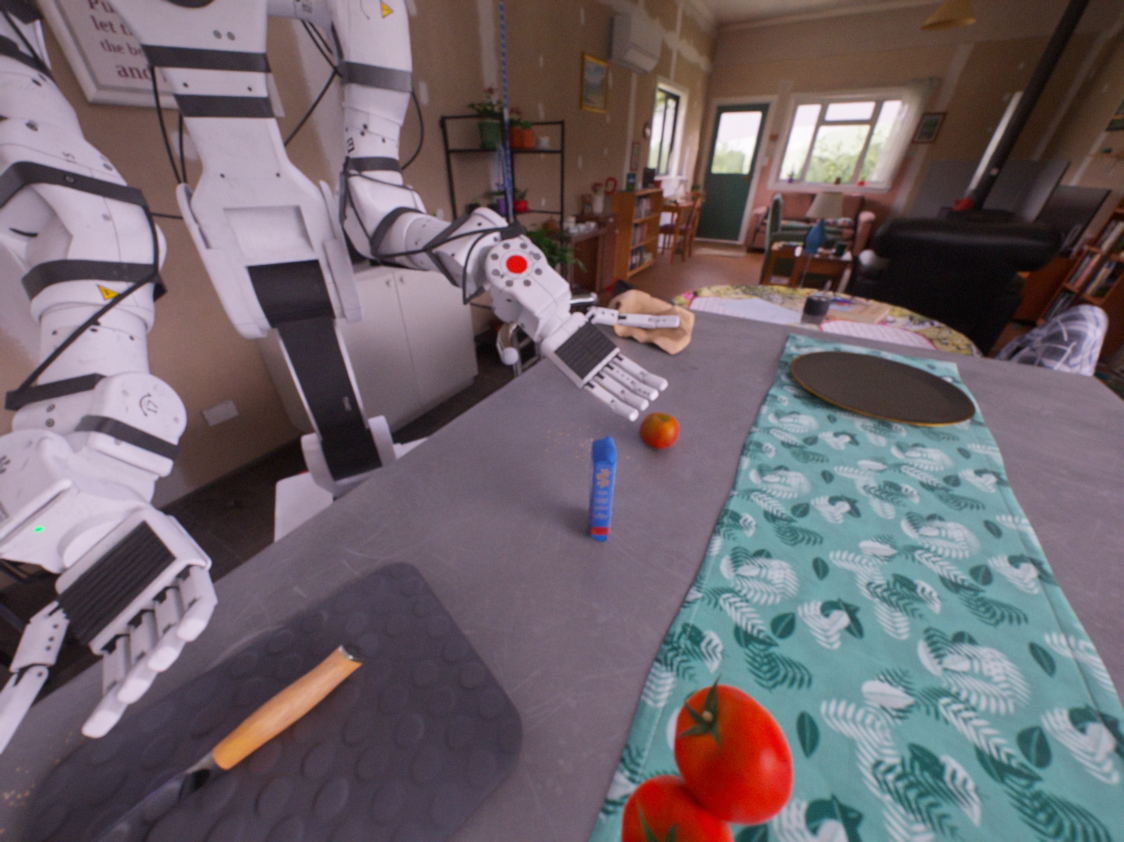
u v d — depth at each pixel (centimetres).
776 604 36.5
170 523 34.7
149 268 46.5
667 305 99.0
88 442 35.3
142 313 45.4
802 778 26.3
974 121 504.1
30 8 47.6
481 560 40.5
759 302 162.9
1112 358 288.9
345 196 66.2
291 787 25.5
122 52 125.7
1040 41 453.4
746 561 40.4
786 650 33.1
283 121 167.1
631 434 59.0
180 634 25.5
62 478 31.4
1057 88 461.9
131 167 134.6
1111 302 277.4
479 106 230.3
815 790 25.8
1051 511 46.4
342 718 28.7
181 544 32.8
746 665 32.1
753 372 76.2
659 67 453.4
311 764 26.5
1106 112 390.3
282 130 167.7
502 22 189.9
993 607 36.3
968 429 60.2
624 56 354.8
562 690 30.6
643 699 30.1
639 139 461.5
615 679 31.3
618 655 32.8
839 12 517.9
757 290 175.8
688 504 47.1
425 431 215.5
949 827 24.3
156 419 41.7
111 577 30.7
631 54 359.3
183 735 27.8
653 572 39.4
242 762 26.6
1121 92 377.7
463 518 45.2
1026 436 58.9
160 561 31.1
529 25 268.7
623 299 90.1
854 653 32.9
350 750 27.1
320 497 121.3
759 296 169.9
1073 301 253.8
